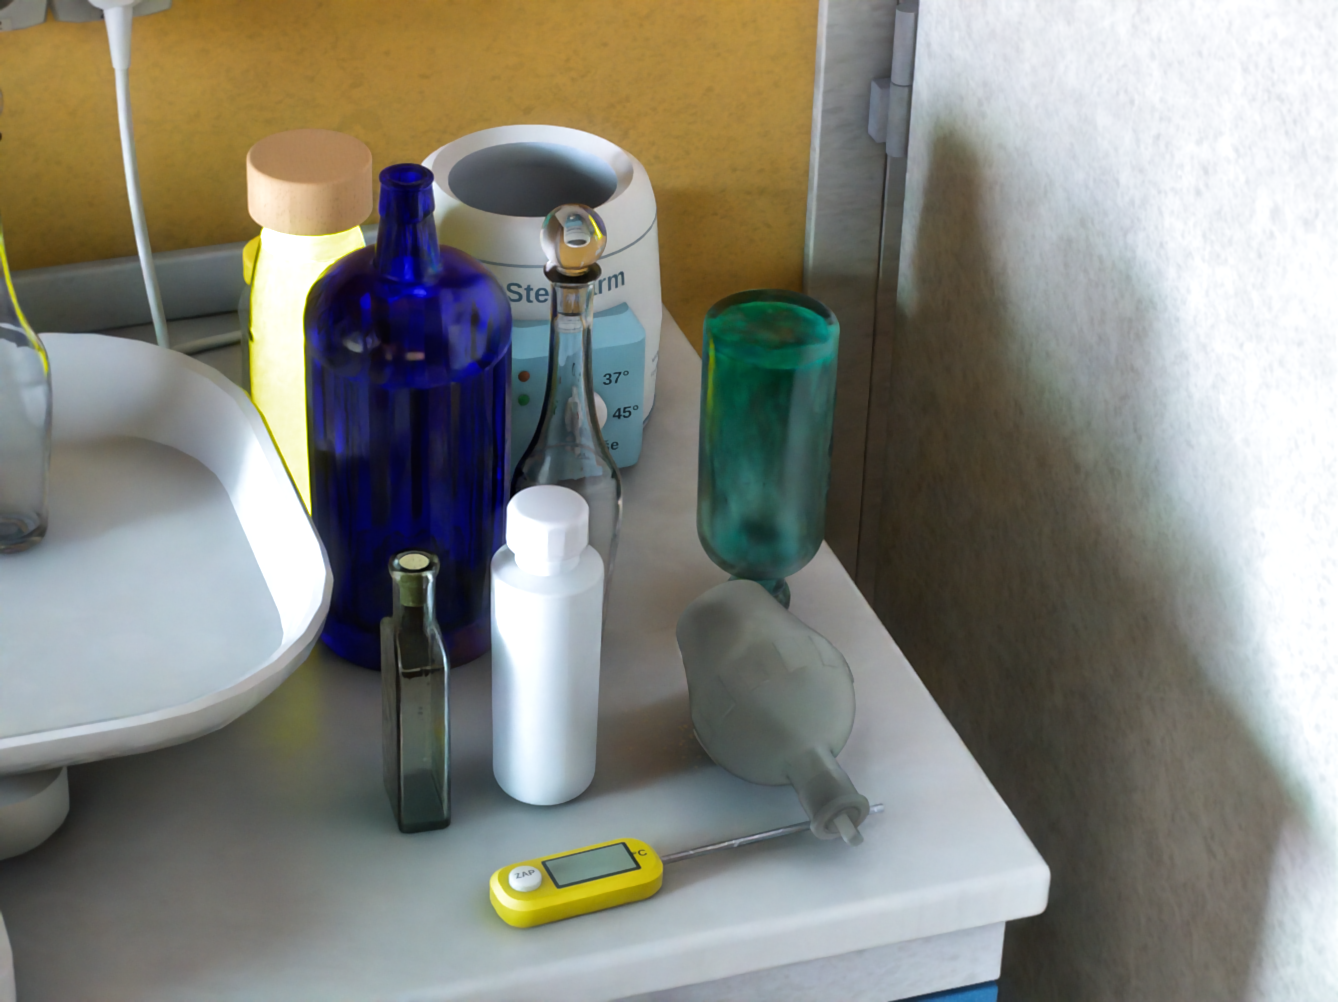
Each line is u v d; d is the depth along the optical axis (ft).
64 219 6.082
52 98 5.950
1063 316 5.872
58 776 4.846
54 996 4.648
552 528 4.772
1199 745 5.613
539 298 5.620
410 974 4.709
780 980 4.985
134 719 4.637
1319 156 4.926
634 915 4.830
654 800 5.055
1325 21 4.850
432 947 4.758
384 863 4.911
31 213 6.054
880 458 6.926
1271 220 5.096
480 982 4.706
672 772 5.114
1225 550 5.412
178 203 6.140
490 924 4.804
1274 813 5.388
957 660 6.595
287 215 5.320
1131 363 5.639
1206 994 5.736
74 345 5.492
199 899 4.831
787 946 4.851
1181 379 5.469
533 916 4.783
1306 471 5.111
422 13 6.099
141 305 6.165
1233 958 5.613
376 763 5.110
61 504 5.311
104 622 5.045
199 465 5.411
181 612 5.073
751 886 4.893
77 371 5.498
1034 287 5.971
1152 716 5.773
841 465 6.902
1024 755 6.343
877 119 6.438
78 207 6.078
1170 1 5.303
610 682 5.303
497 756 5.014
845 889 4.893
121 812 4.992
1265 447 5.226
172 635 5.022
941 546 6.584
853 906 4.866
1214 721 5.545
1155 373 5.558
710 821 5.017
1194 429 5.452
